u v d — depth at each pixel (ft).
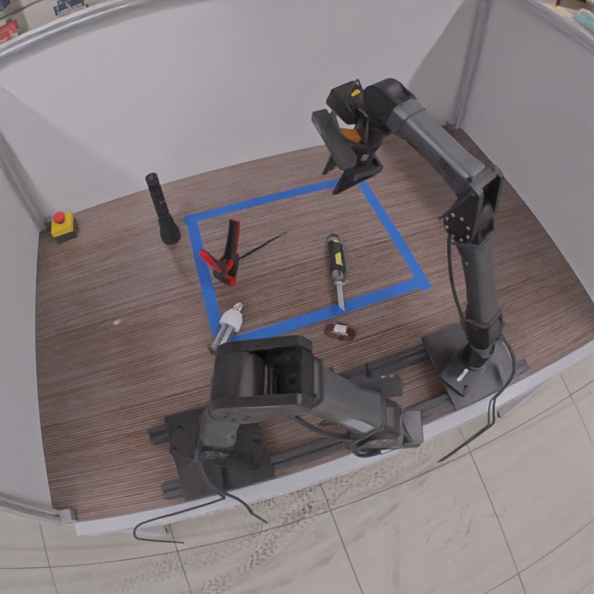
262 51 3.390
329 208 4.019
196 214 4.021
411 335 3.302
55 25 2.411
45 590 4.043
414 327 3.339
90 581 4.218
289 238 3.834
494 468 4.995
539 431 5.206
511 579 4.104
